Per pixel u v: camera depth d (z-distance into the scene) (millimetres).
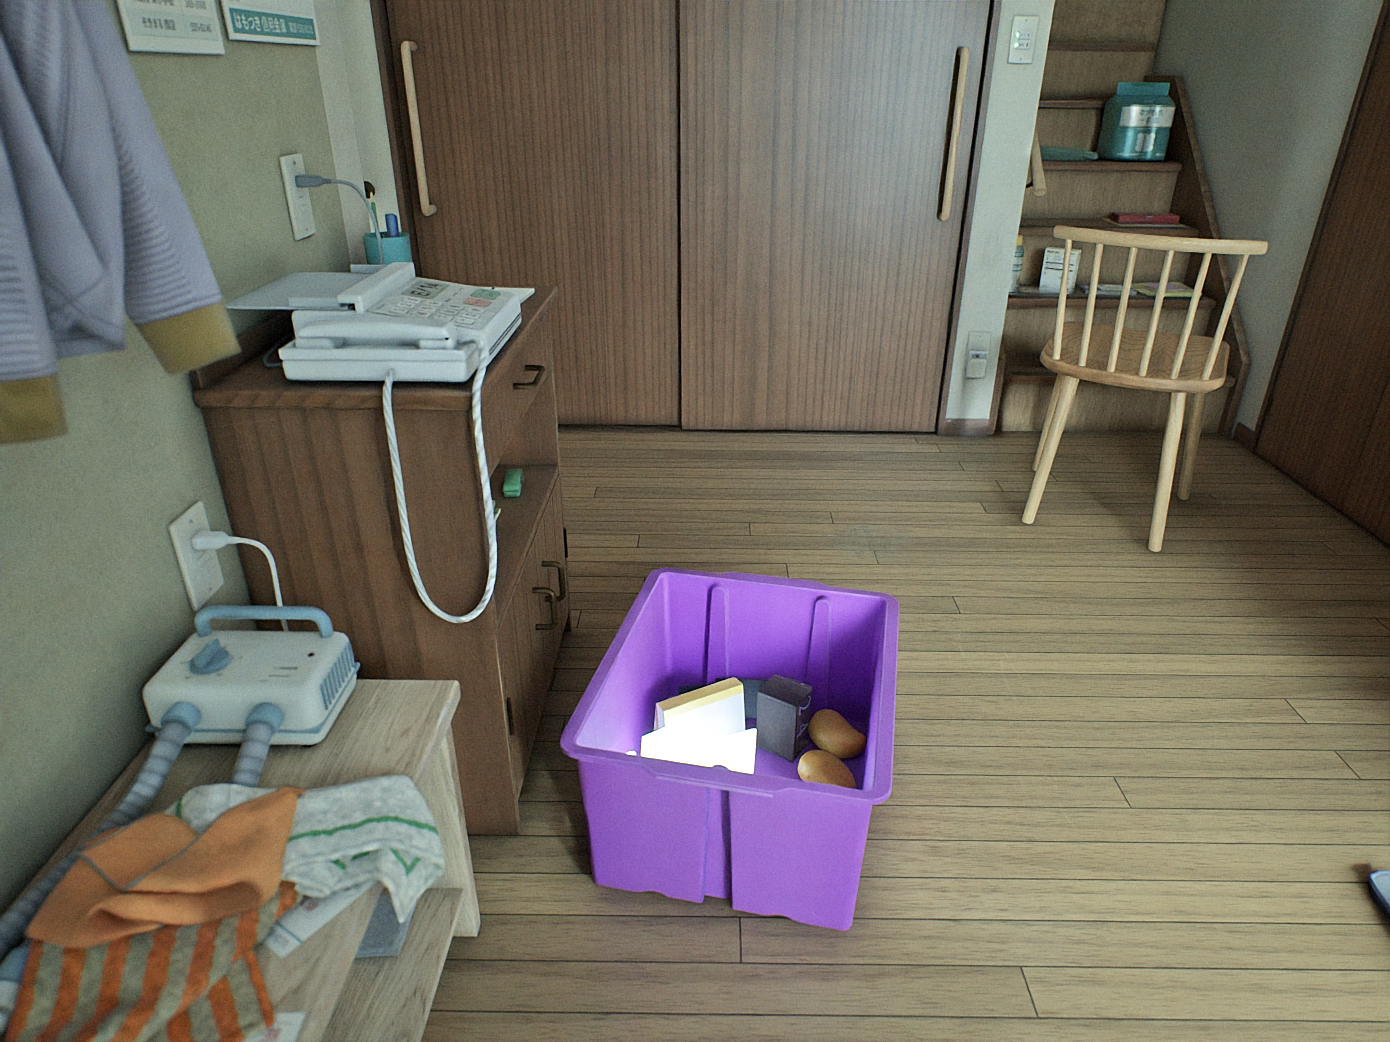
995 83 2568
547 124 2671
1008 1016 1165
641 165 2720
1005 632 1970
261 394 1093
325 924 794
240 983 730
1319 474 2611
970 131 2638
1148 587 2150
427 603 1200
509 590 1355
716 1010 1168
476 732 1340
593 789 1250
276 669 985
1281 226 2804
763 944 1258
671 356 2986
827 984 1203
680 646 1699
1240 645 1933
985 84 2562
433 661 1283
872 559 2263
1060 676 1827
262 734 933
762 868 1252
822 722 1590
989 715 1714
